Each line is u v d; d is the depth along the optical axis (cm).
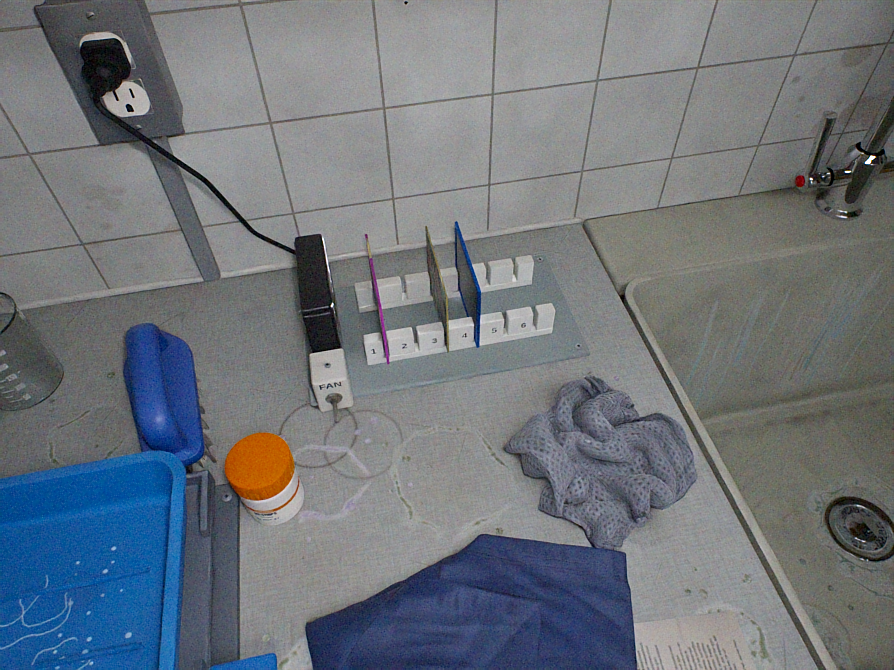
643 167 74.2
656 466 54.3
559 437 53.6
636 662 46.2
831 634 76.2
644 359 64.3
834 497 87.4
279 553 52.3
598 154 71.5
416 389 62.5
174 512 45.5
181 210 64.4
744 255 73.8
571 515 50.4
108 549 48.4
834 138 77.0
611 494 54.1
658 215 78.7
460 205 72.9
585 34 60.7
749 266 73.6
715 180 78.1
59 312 70.2
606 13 59.6
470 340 64.1
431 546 52.4
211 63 55.6
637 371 63.4
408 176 68.5
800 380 93.5
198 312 69.8
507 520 53.7
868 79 71.5
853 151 73.0
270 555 52.2
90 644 44.1
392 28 56.6
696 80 67.0
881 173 74.3
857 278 79.3
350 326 67.2
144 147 60.1
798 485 88.7
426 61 59.5
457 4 56.2
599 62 63.1
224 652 46.8
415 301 68.8
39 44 51.8
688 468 54.7
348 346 65.5
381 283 66.4
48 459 58.4
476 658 46.4
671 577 50.4
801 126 74.5
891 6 65.2
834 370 93.5
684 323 78.6
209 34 53.8
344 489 55.8
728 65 66.4
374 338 61.6
